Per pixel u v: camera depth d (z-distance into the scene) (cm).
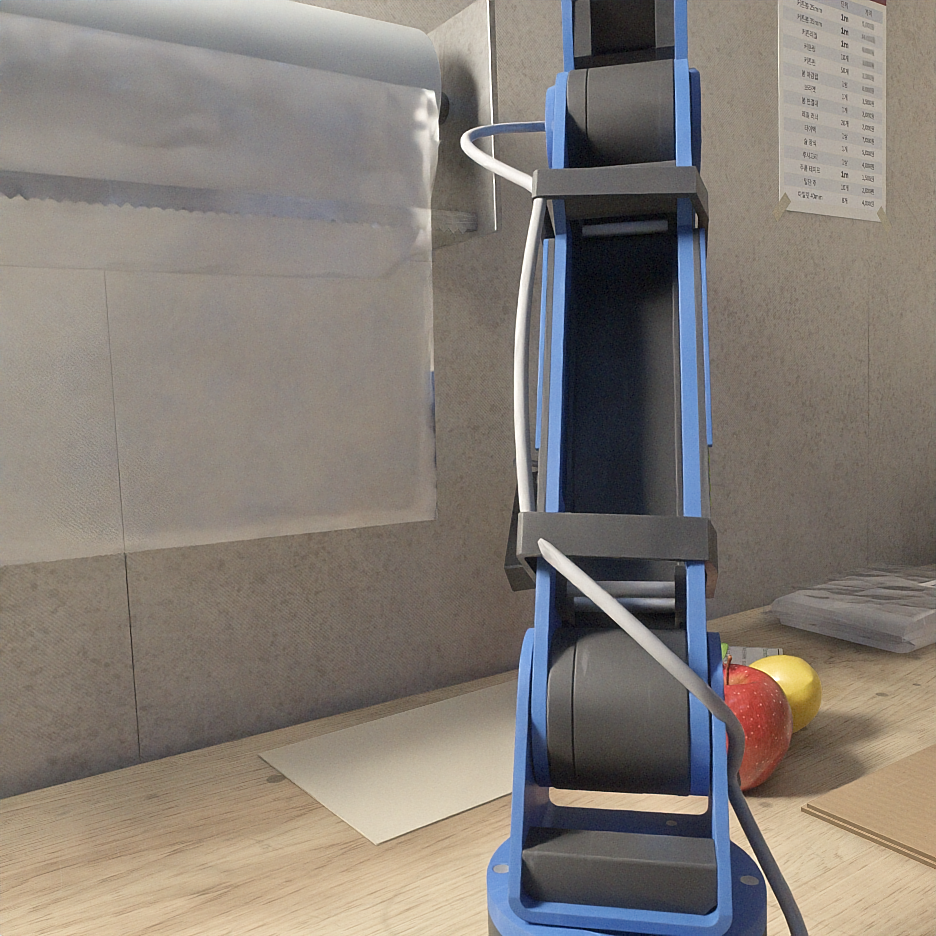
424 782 59.4
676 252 39.8
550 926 27.8
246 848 51.8
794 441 105.7
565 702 29.9
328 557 73.1
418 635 78.3
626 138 39.1
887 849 49.1
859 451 113.1
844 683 75.8
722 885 26.9
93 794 59.7
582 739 29.6
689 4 92.2
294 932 43.6
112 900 46.9
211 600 67.9
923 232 118.4
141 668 65.3
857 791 54.5
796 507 106.7
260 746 66.9
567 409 38.4
